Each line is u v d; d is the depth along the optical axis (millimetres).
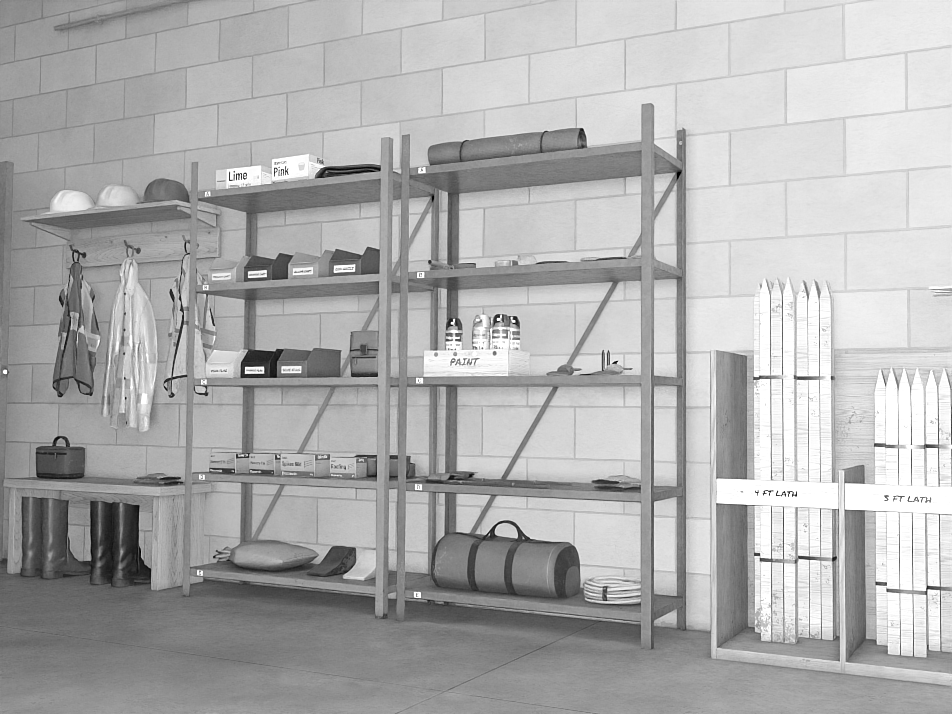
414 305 4610
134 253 5348
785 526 3626
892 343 3713
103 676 3226
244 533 4963
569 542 4089
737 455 3793
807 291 3789
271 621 4081
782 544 3627
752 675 3305
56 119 5681
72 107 5629
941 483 3522
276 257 4548
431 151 4182
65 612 4226
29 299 5714
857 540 3568
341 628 3962
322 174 4485
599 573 4168
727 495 3531
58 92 5683
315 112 4899
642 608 3667
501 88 4463
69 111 5638
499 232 4437
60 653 3522
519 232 4394
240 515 4944
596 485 3829
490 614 4258
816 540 3696
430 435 4536
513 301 4393
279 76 5005
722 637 3590
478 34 4525
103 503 4905
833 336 3750
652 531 3681
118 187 5182
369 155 4752
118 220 5300
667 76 4132
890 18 3765
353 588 4215
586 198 4265
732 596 3707
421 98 4641
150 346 5218
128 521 4853
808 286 3853
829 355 3703
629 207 4179
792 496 3434
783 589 3622
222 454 4648
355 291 4597
